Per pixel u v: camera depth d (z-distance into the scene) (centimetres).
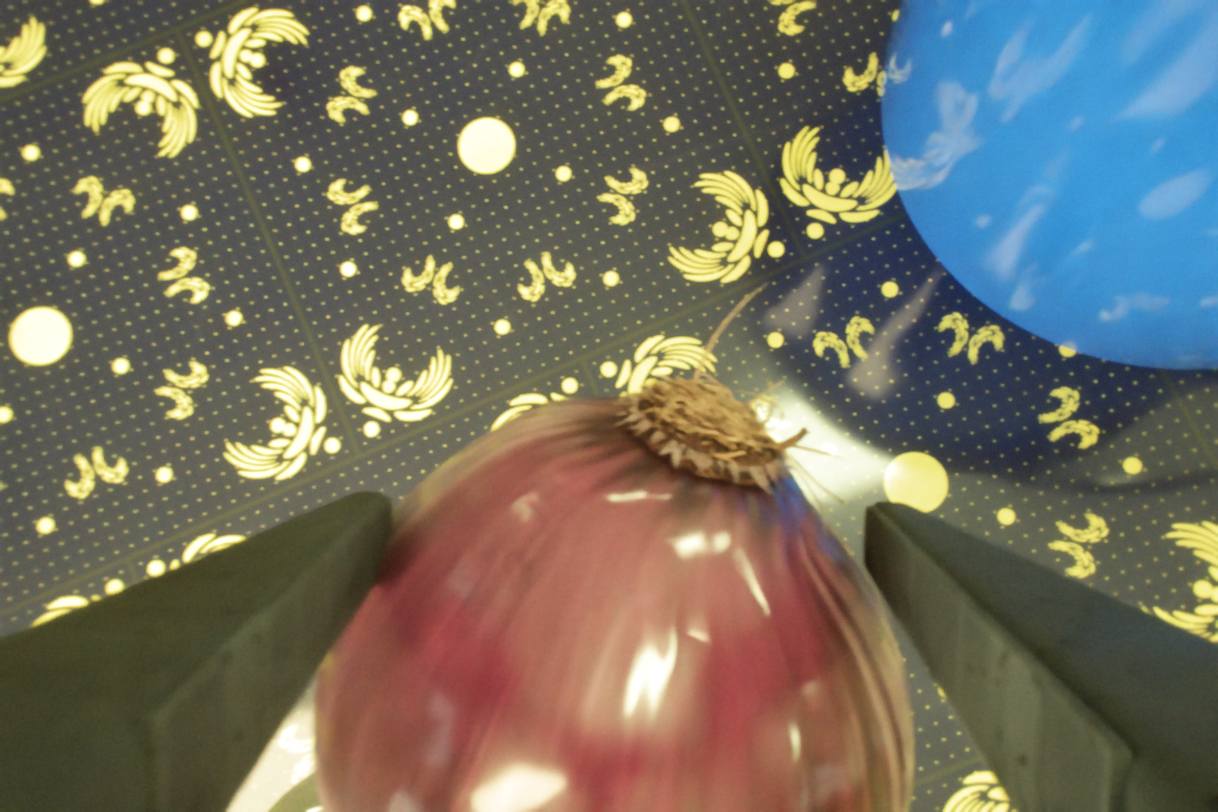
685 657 10.7
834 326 40.4
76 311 42.6
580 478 11.6
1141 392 39.3
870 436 39.8
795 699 11.1
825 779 11.1
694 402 12.6
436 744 10.9
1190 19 20.1
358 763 11.6
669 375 40.6
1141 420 39.2
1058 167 27.7
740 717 10.7
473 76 42.6
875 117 41.2
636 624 10.7
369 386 41.4
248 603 9.0
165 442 41.8
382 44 43.1
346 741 11.8
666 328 40.8
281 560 10.2
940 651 10.1
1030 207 30.7
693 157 41.6
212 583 9.5
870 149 41.1
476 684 10.8
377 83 42.9
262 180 42.8
